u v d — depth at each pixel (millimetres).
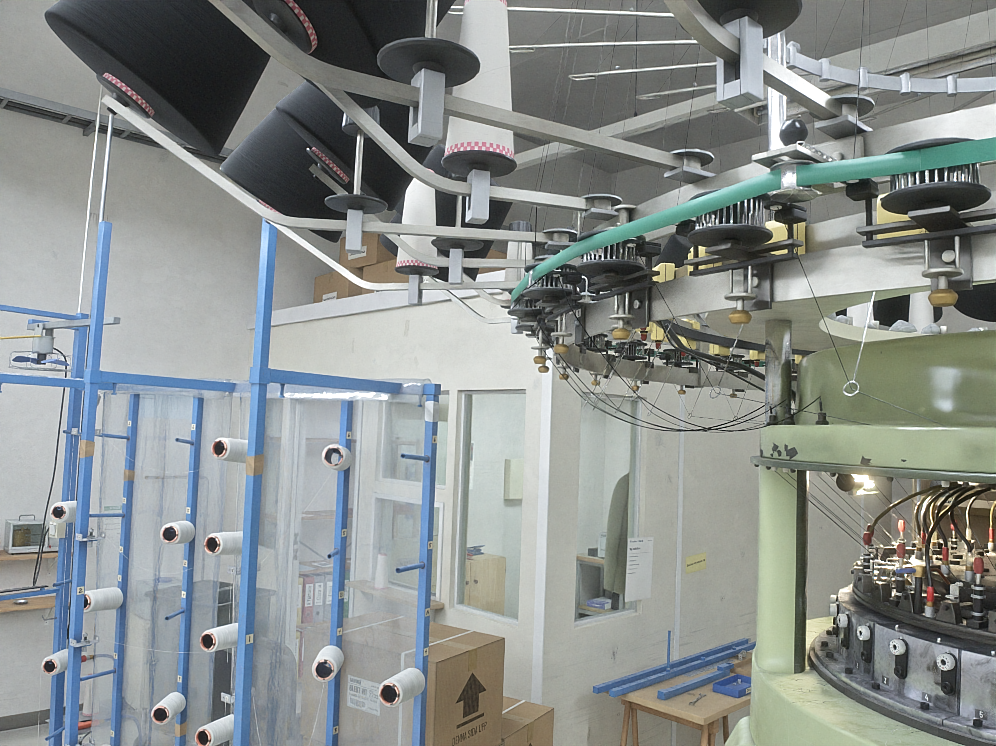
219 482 5332
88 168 4815
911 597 959
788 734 955
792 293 610
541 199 812
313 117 1072
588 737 3475
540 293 894
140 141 5002
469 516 6876
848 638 1060
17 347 4505
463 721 2560
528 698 3325
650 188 8060
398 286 1361
